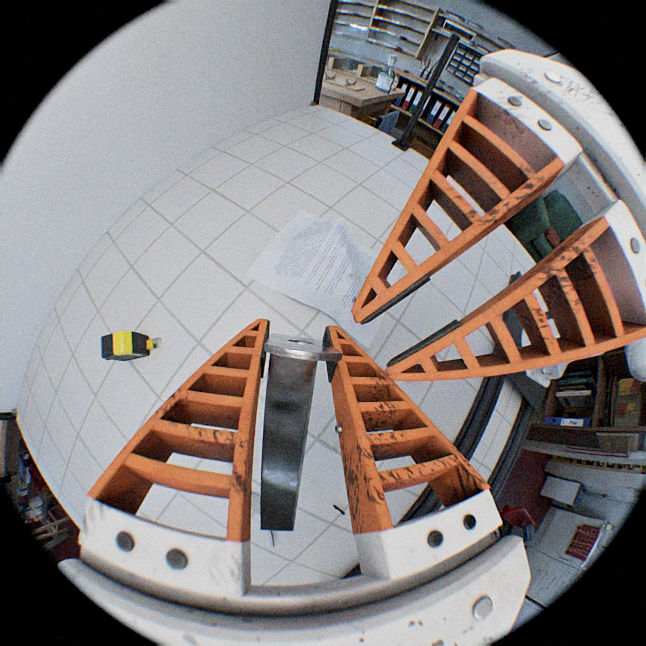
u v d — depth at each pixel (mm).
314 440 341
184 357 338
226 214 419
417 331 420
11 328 149
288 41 272
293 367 106
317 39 304
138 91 161
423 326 425
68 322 292
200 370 60
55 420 224
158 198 405
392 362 63
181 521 252
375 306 63
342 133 567
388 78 558
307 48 330
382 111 881
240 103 407
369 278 62
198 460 298
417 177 557
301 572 257
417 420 61
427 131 1590
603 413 443
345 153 532
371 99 597
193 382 55
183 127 343
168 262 373
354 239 449
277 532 282
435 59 793
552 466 1085
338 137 555
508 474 332
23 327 191
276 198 447
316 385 365
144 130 259
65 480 184
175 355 336
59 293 291
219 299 373
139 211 389
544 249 1250
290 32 239
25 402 190
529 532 635
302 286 374
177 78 203
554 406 815
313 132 546
